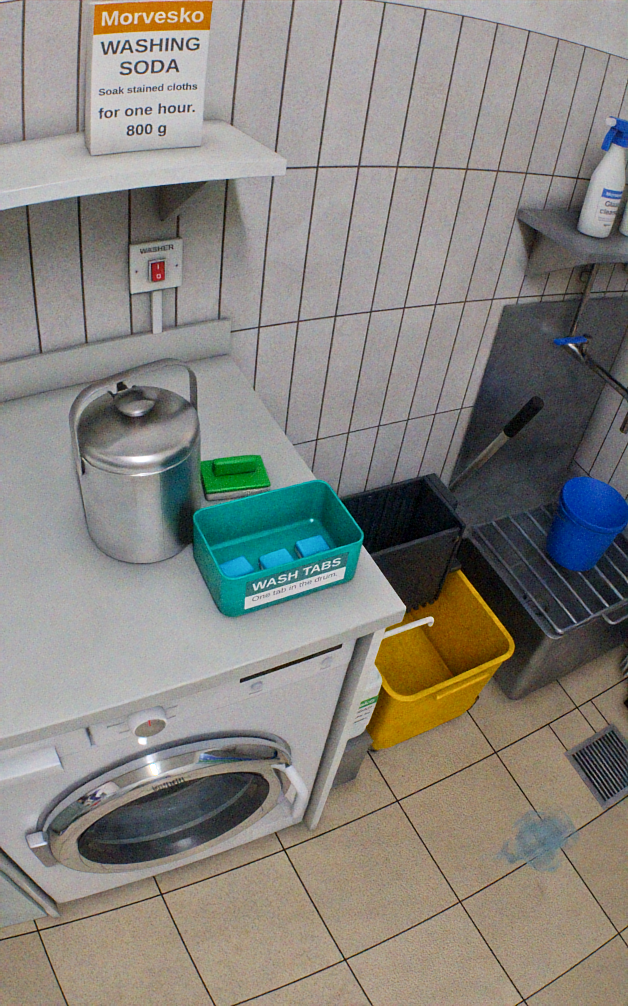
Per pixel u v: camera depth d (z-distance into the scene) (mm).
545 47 1002
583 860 1471
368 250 1189
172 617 792
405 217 1170
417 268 1269
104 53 625
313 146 991
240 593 771
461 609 1644
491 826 1531
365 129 1006
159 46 645
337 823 1506
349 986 1219
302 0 794
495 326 1483
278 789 1109
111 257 975
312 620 815
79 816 873
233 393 1115
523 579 2060
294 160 996
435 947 1299
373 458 1608
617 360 1786
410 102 998
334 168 1037
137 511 773
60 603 782
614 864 1463
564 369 1706
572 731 1745
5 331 969
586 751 1701
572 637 1649
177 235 1003
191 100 712
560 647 1655
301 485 871
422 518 1645
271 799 1137
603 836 1521
